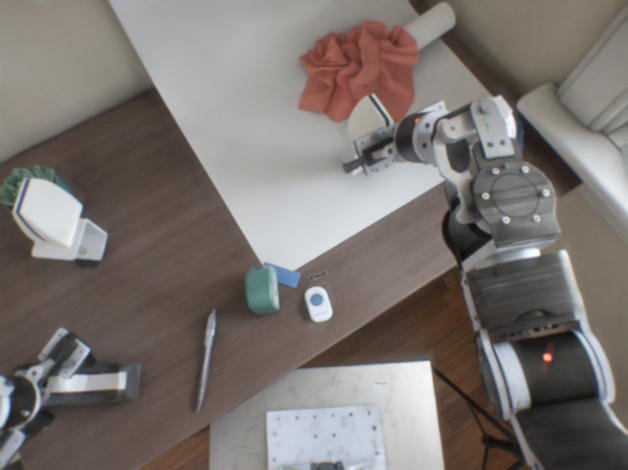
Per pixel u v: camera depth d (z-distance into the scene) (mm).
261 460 817
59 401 558
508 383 317
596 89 635
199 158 723
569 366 311
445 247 673
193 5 667
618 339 917
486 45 814
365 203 696
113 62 695
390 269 661
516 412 319
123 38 669
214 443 827
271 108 755
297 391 857
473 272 340
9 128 690
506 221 328
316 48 788
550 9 659
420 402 850
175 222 687
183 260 667
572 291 322
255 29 754
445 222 421
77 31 620
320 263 665
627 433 276
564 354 316
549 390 312
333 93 762
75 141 736
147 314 640
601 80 621
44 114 704
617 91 608
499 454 1245
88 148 731
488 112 358
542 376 314
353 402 850
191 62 734
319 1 778
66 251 577
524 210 334
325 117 748
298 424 828
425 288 1405
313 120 747
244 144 731
